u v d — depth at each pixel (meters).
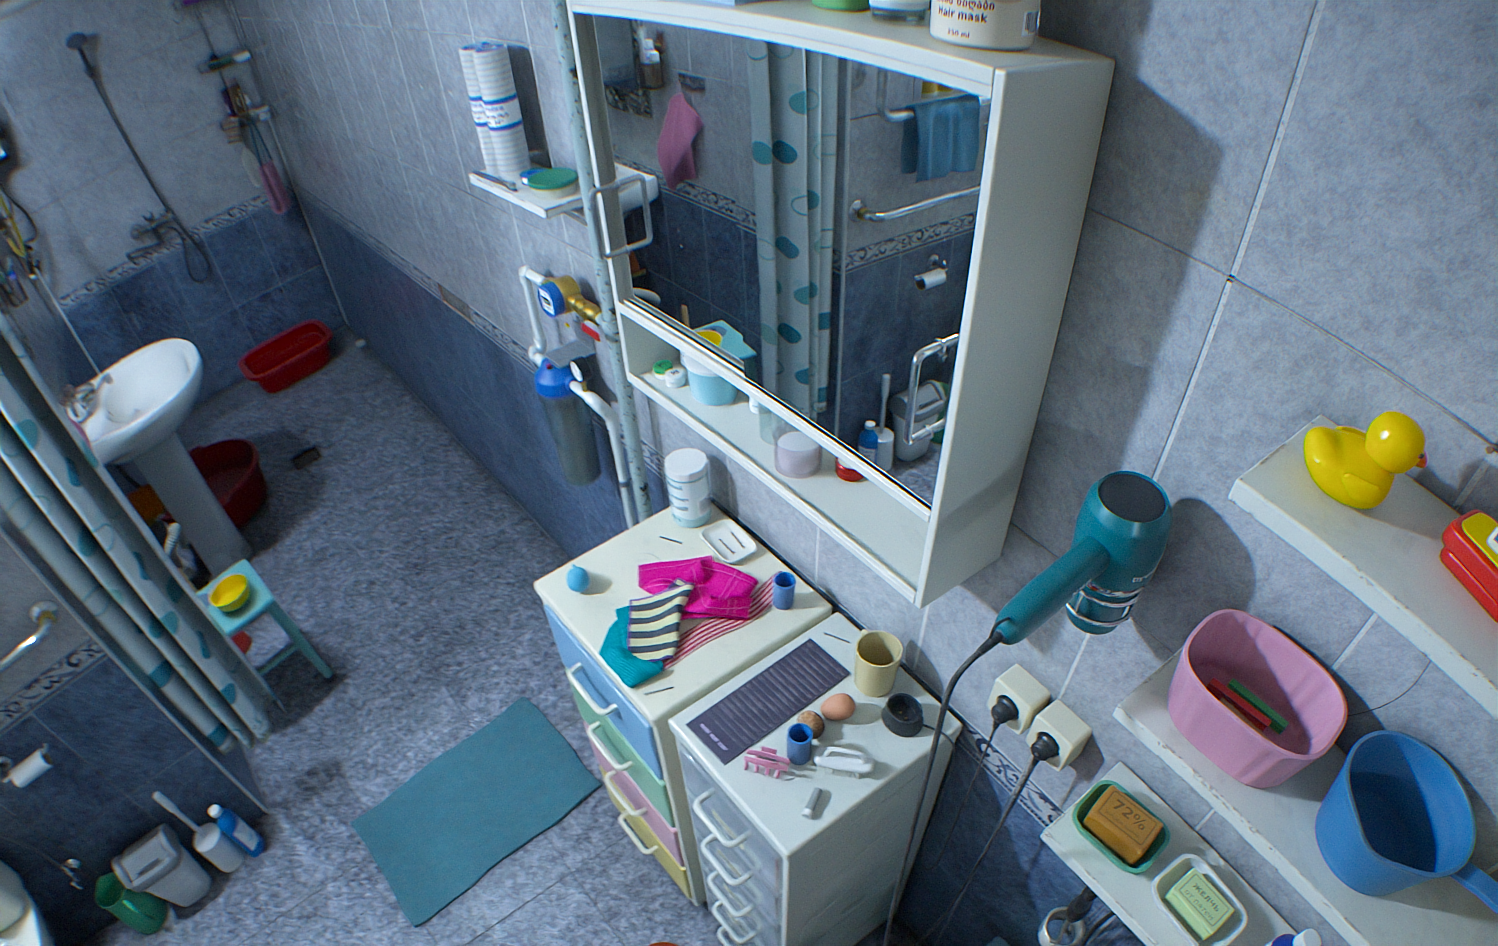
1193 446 0.673
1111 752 1.026
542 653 2.528
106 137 2.440
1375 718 0.647
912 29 0.528
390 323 3.032
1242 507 0.508
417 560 2.798
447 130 1.543
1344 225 0.436
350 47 1.675
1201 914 0.862
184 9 2.257
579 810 2.235
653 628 1.409
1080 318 0.692
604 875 2.132
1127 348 0.669
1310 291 0.490
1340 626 0.635
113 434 2.070
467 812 2.248
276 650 2.636
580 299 1.440
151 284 3.027
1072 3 0.481
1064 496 0.852
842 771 1.250
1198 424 0.654
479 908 2.104
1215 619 0.696
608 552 1.528
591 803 2.244
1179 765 0.708
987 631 1.117
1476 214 0.352
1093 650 0.953
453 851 2.189
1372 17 0.325
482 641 2.573
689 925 2.047
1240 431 0.621
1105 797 0.938
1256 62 0.407
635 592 1.469
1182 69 0.454
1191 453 0.679
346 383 3.518
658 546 1.526
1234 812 0.674
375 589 2.742
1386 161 0.381
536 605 2.634
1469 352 0.411
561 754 2.319
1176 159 0.510
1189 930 0.882
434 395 3.083
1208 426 0.646
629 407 1.536
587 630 1.431
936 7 0.481
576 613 1.453
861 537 1.019
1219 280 0.550
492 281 1.871
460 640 2.583
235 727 2.011
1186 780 0.710
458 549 2.807
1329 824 0.620
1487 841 0.587
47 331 2.404
